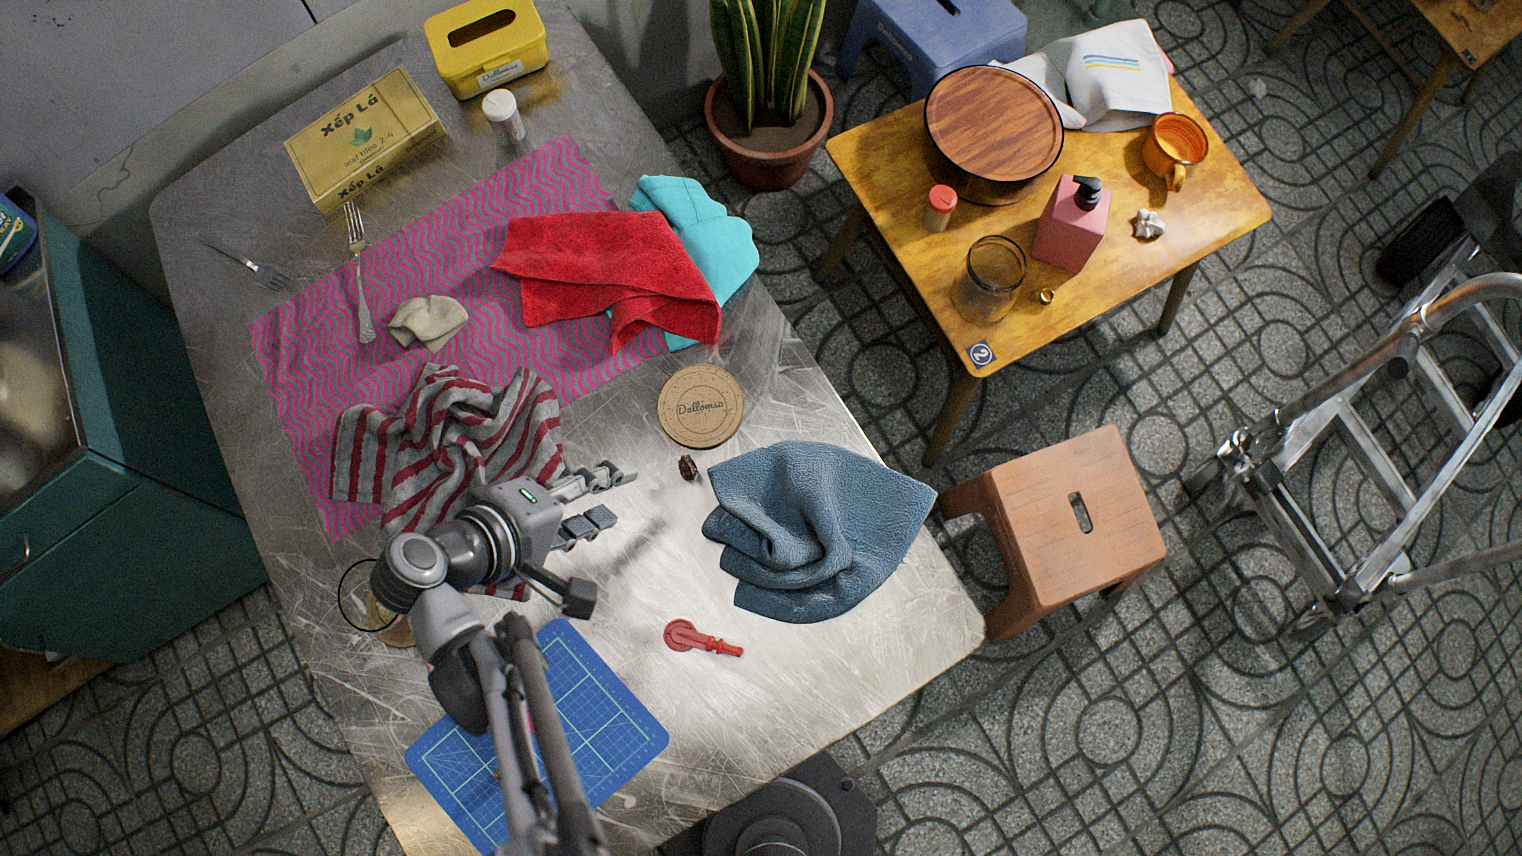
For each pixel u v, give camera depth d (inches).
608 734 36.69
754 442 40.27
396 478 38.76
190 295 43.09
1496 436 69.01
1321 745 62.11
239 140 45.82
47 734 63.60
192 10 41.45
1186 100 56.31
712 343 40.51
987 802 62.32
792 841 55.87
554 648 37.75
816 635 37.86
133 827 61.51
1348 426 58.71
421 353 41.70
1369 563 55.53
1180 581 66.54
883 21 67.48
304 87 51.70
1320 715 62.84
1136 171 54.64
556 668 37.51
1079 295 52.21
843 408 40.63
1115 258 52.88
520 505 29.43
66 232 46.37
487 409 39.31
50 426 38.67
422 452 40.07
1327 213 75.74
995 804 62.25
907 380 71.63
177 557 53.56
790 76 64.04
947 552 67.76
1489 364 71.11
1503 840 57.89
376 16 50.31
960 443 70.12
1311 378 71.06
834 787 61.30
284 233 43.91
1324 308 72.93
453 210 43.87
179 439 51.61
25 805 61.51
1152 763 62.58
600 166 44.39
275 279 43.15
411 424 38.30
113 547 47.54
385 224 43.82
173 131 47.70
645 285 40.77
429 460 39.76
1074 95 54.81
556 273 41.81
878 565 37.76
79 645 54.91
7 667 62.06
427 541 26.78
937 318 51.92
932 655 37.49
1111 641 65.44
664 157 44.45
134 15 39.09
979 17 66.53
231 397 41.38
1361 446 58.28
